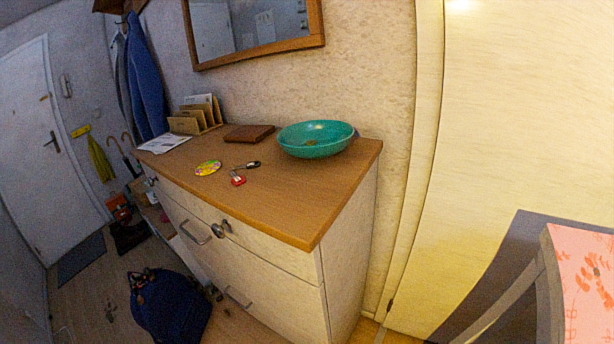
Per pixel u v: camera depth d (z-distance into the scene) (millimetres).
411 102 378
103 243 1344
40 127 881
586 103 150
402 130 415
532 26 172
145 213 1015
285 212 262
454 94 303
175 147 548
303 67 467
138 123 864
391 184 488
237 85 610
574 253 123
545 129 226
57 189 1105
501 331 436
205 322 840
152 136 944
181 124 656
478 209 360
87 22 1033
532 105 228
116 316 784
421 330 662
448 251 444
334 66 428
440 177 383
